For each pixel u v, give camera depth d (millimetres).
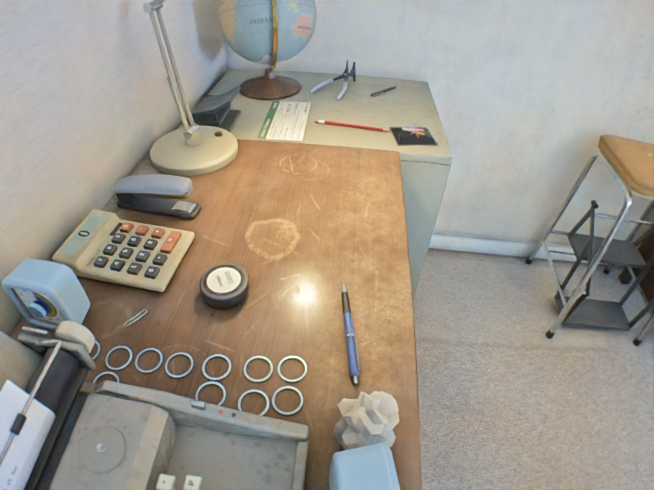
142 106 748
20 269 402
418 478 336
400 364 429
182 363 422
